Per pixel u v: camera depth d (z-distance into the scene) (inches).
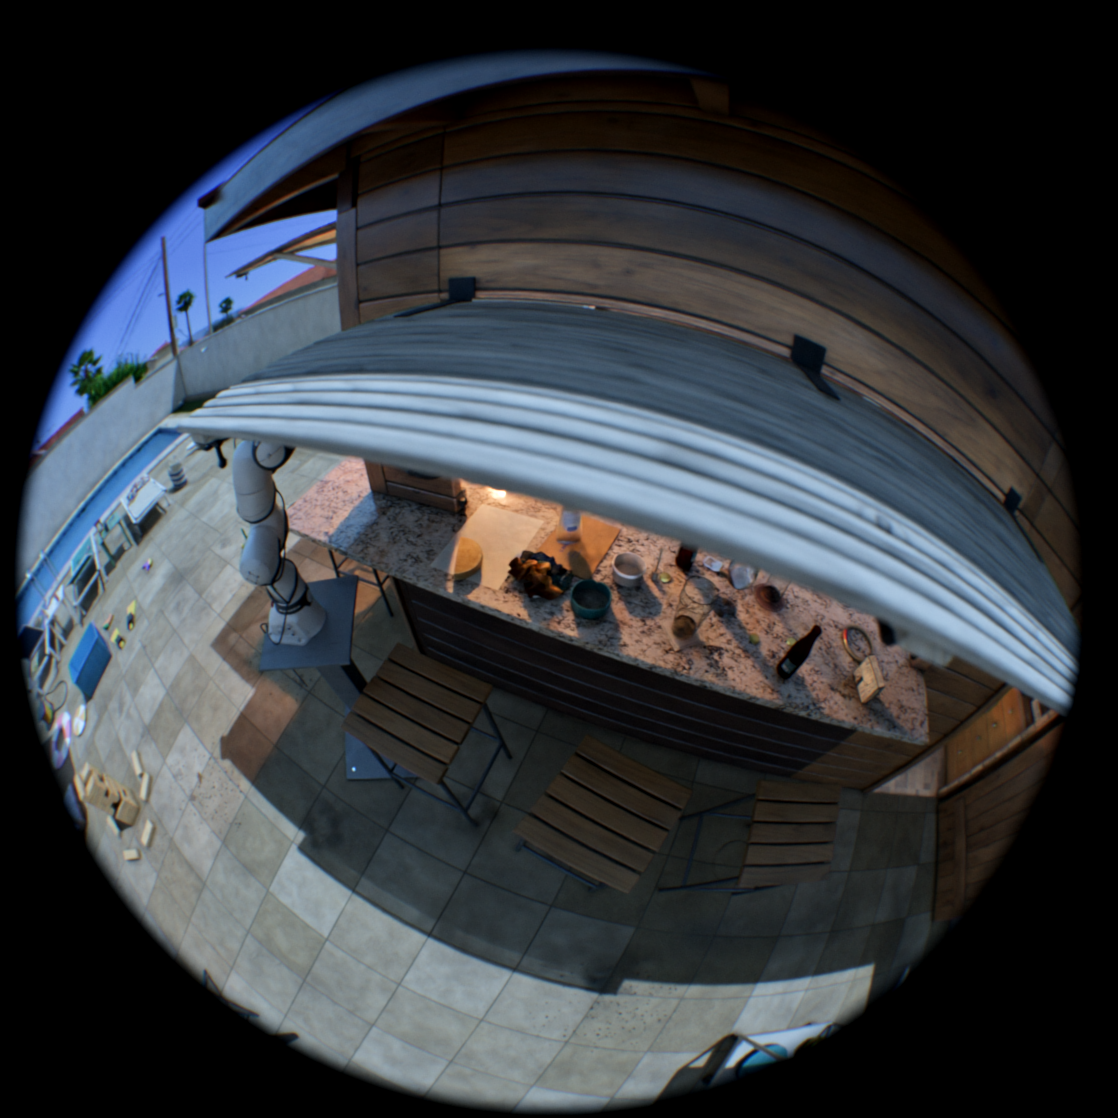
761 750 60.40
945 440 17.91
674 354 15.79
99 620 73.12
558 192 18.59
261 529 32.04
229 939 26.92
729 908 46.88
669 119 9.67
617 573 41.14
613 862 33.23
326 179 16.98
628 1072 18.82
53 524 110.18
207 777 54.11
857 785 58.43
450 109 10.52
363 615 89.43
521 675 71.41
